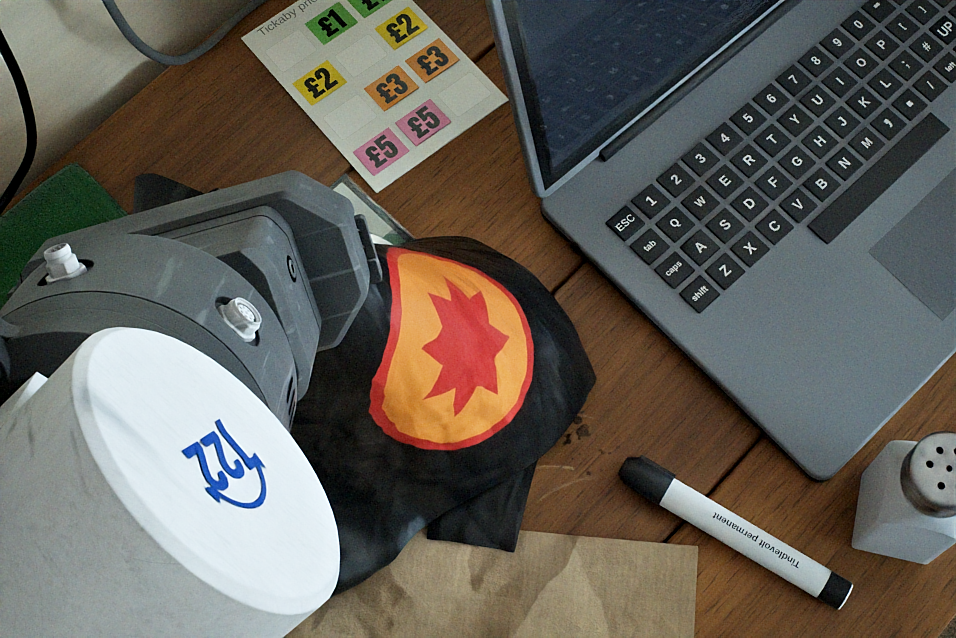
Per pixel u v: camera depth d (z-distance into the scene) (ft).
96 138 2.645
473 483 2.251
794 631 2.217
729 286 2.430
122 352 0.762
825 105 2.583
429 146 2.612
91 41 2.551
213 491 0.736
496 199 2.565
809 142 2.549
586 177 2.530
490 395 2.116
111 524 0.673
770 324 2.400
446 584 2.247
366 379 1.892
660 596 2.242
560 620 2.220
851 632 2.213
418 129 2.625
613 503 2.318
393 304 1.877
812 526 2.291
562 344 2.313
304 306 1.290
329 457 2.071
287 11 2.754
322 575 0.771
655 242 2.467
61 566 0.684
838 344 2.381
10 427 0.741
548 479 2.338
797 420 2.324
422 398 1.990
